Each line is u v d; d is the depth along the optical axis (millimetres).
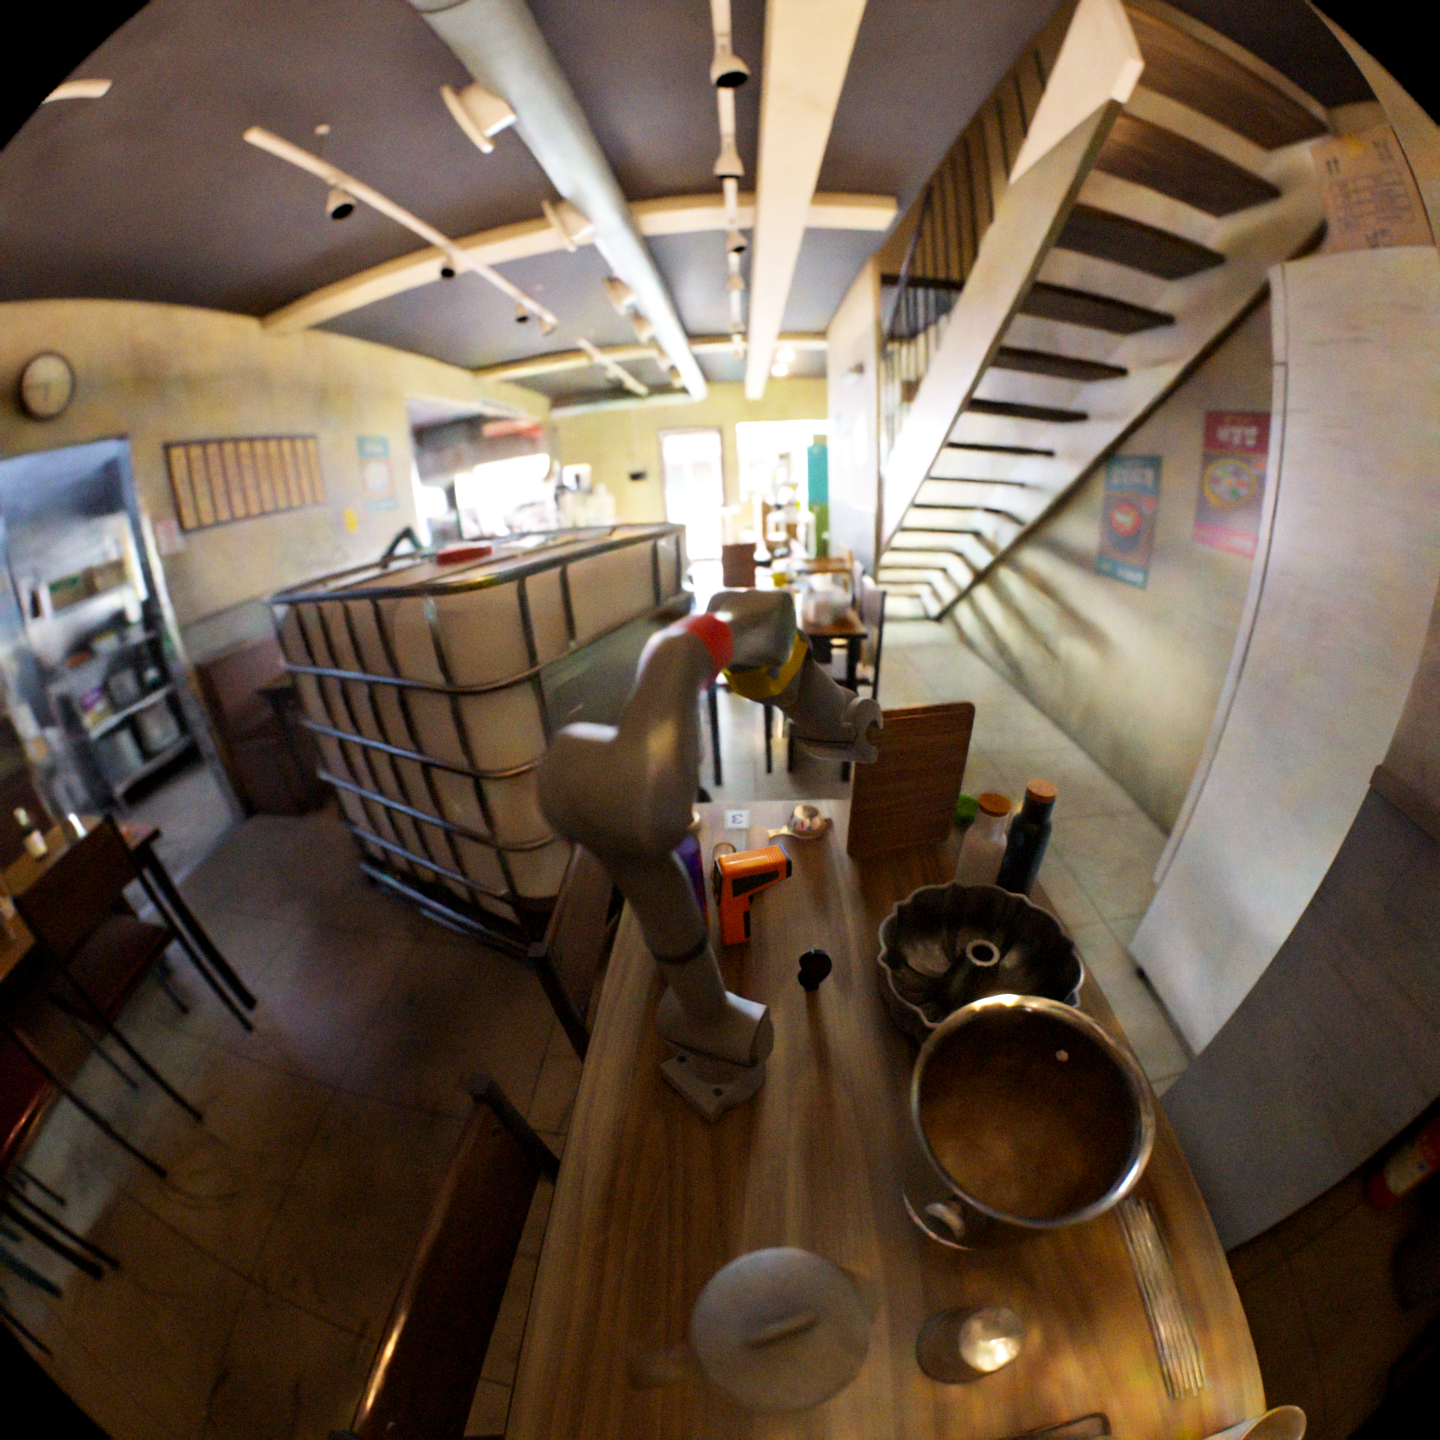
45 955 602
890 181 1642
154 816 2298
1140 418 1742
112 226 567
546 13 598
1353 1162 248
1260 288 892
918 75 904
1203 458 1453
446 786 1300
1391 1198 373
